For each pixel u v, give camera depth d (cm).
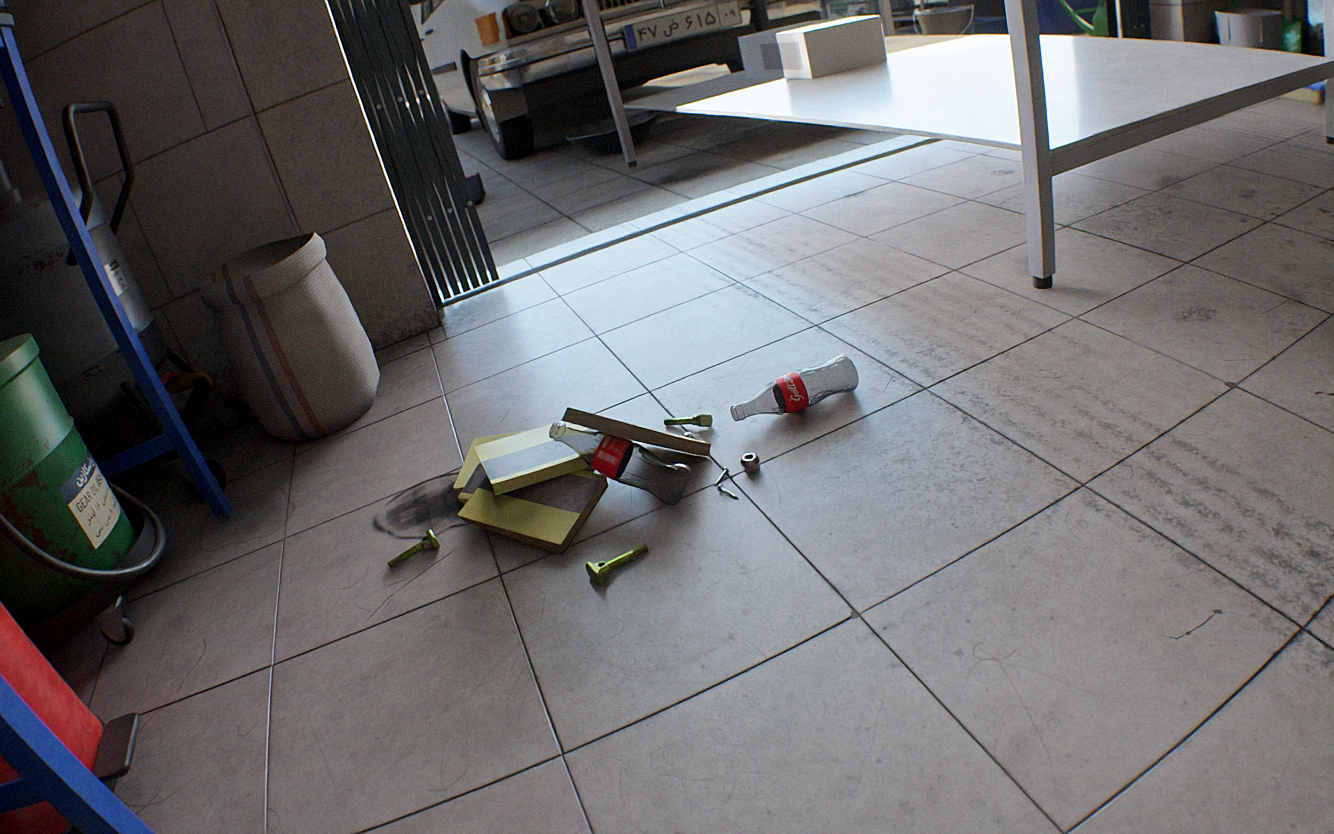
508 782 61.2
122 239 132.0
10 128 114.5
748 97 209.5
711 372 118.1
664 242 182.1
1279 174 136.3
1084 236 130.0
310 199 148.2
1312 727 43.4
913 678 60.9
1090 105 125.5
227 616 91.1
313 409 126.8
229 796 64.2
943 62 200.8
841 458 90.9
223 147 133.4
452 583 87.5
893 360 107.8
